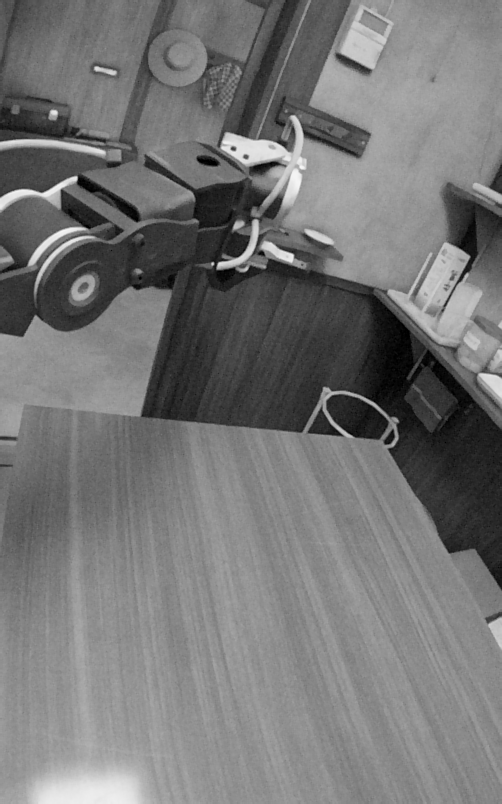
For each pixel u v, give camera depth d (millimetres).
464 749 515
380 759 481
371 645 624
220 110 2810
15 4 1928
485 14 1003
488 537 1390
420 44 1045
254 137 1126
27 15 2002
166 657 514
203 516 717
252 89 1121
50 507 622
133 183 275
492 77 1153
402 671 601
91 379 2165
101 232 240
